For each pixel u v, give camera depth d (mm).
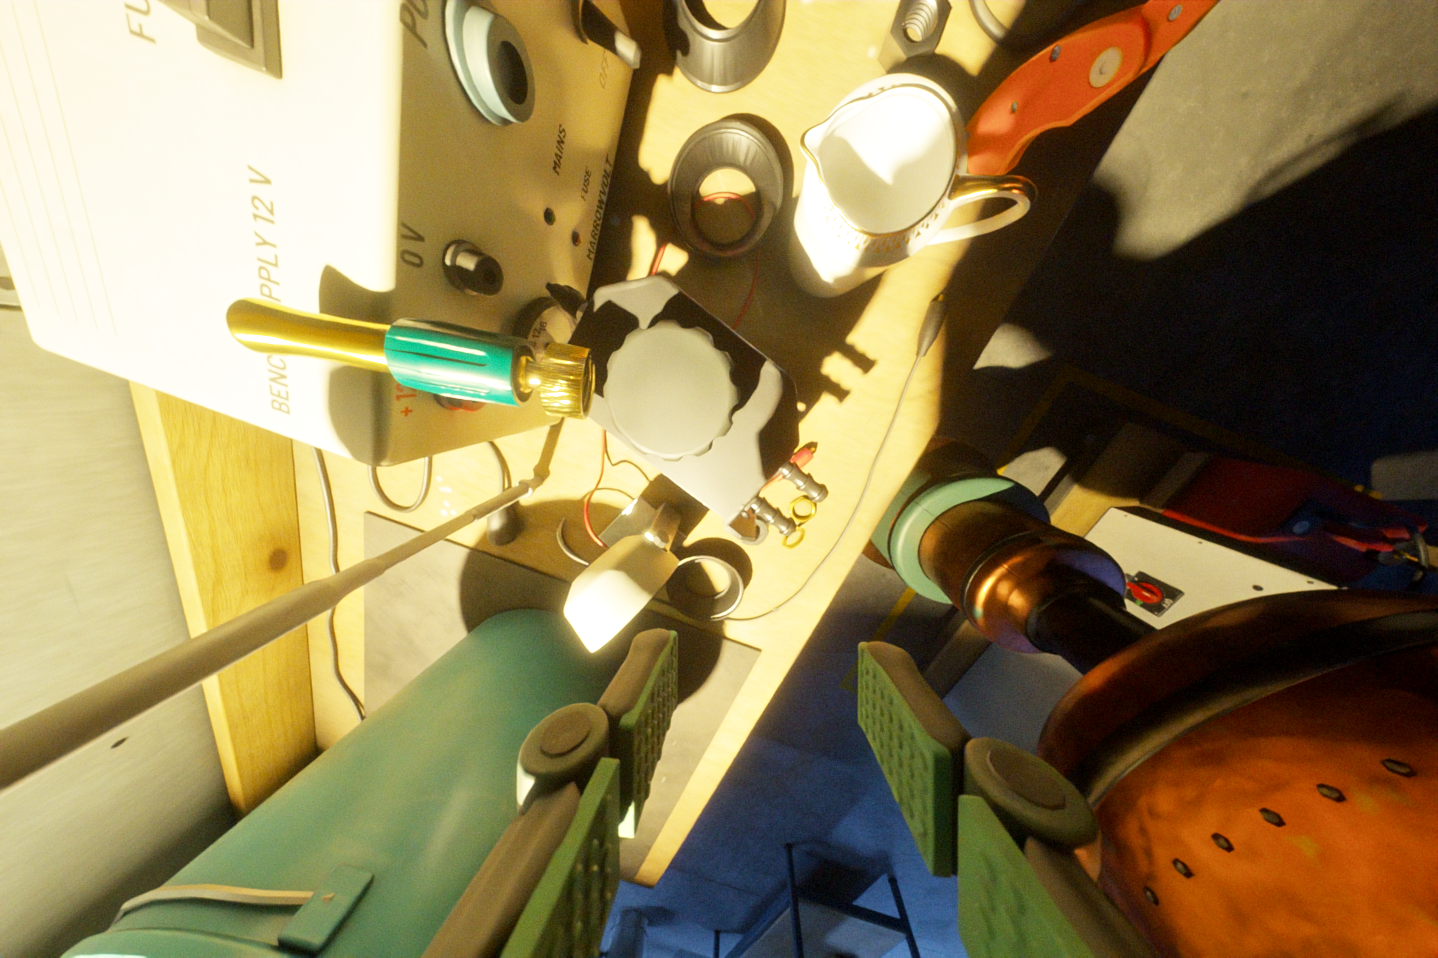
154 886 343
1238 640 211
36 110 101
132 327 121
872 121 148
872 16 186
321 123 97
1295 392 1008
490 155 129
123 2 91
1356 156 832
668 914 2322
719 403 116
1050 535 423
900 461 266
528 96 124
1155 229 908
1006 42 182
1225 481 827
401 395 130
